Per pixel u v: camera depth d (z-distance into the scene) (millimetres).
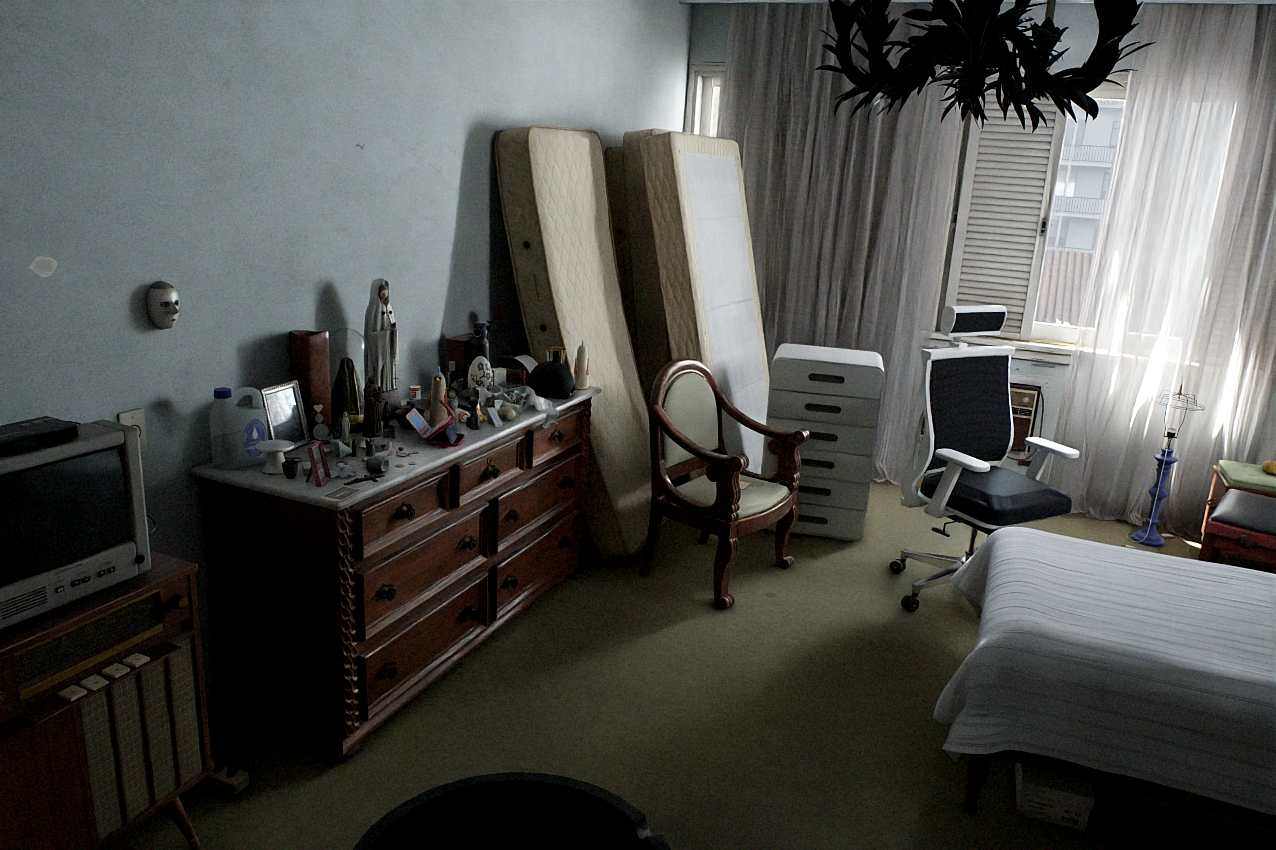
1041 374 5181
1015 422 5211
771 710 3025
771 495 3872
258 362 2769
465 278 3721
